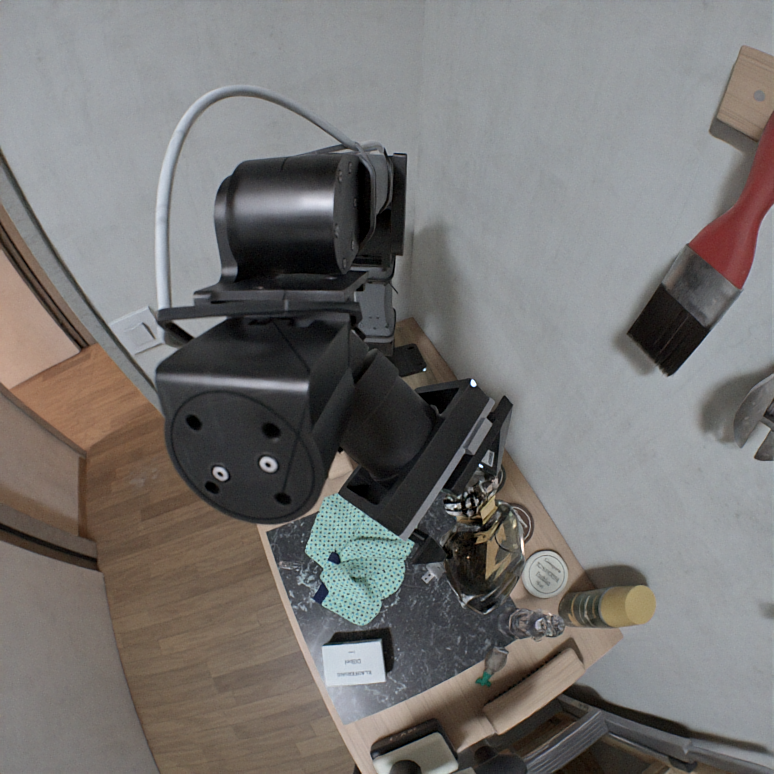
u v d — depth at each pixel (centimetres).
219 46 28.7
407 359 73.6
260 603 118.3
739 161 14.6
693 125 16.4
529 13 22.4
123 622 105.0
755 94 10.3
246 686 97.8
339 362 13.4
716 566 25.5
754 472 20.7
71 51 19.2
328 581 47.8
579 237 32.4
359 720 37.1
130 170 35.1
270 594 120.9
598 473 41.8
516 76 28.8
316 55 34.9
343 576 47.0
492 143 37.6
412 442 18.8
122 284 46.7
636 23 15.0
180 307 10.9
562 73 24.0
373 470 19.7
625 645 42.8
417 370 72.0
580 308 36.2
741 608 22.0
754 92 10.3
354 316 15.3
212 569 124.7
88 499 136.2
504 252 45.0
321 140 45.6
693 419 26.3
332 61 36.4
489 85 32.8
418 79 43.0
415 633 45.2
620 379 34.0
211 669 100.0
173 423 10.3
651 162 21.4
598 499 43.1
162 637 104.5
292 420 10.0
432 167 51.9
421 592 49.0
